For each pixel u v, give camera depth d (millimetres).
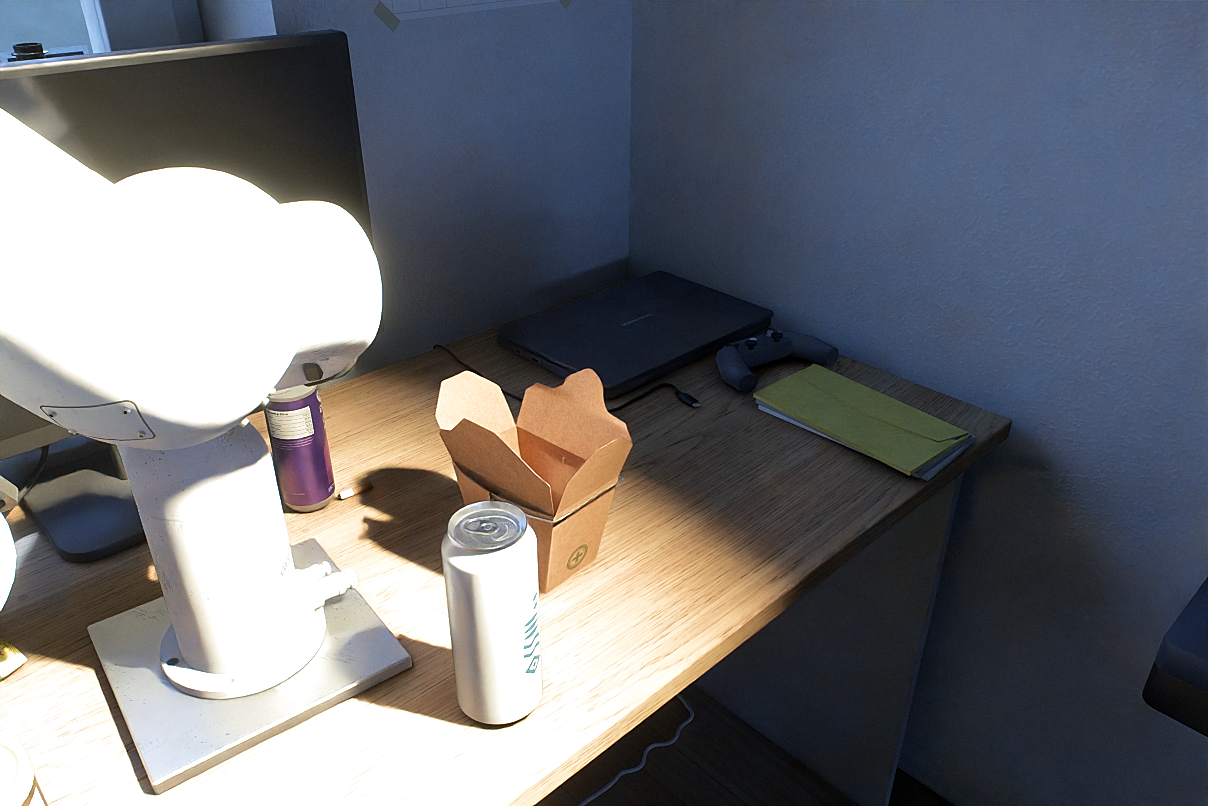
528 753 670
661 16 1315
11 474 983
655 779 1526
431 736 683
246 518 655
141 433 322
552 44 1273
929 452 995
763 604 809
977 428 1072
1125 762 1176
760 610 803
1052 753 1253
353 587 771
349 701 712
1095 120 949
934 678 1360
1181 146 901
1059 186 997
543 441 861
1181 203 918
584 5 1288
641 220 1484
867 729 1409
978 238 1083
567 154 1363
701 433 1061
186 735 667
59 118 760
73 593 820
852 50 1119
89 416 317
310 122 909
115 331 307
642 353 1189
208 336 320
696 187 1375
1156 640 1090
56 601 810
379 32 1093
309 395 870
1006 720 1290
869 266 1204
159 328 312
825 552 872
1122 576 1094
